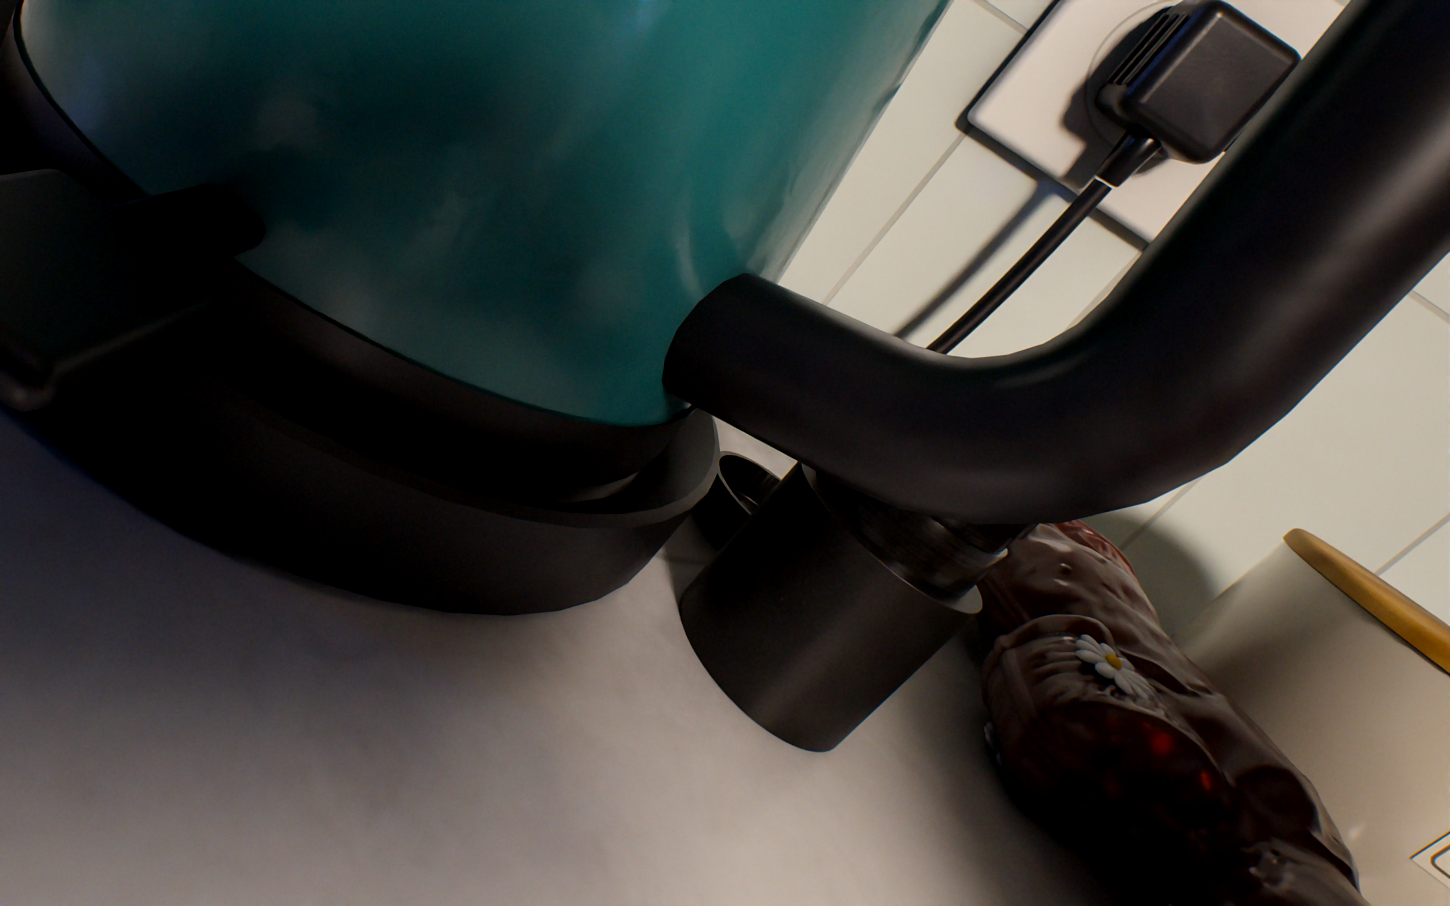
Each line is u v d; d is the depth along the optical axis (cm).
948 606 14.0
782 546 15.1
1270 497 31.3
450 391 12.2
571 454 13.8
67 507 10.9
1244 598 24.3
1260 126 9.8
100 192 11.9
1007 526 13.7
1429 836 19.7
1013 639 19.5
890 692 15.0
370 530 11.7
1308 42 26.2
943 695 20.0
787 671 14.8
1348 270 9.0
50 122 12.4
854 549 14.2
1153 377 9.8
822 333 12.4
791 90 11.9
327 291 11.5
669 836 11.9
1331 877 15.3
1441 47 8.6
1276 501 31.3
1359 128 8.9
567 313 12.1
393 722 11.0
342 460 11.1
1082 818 17.0
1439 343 28.9
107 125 11.8
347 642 11.6
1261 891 14.9
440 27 10.5
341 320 11.7
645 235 12.0
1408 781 20.0
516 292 11.7
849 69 12.4
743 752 14.3
